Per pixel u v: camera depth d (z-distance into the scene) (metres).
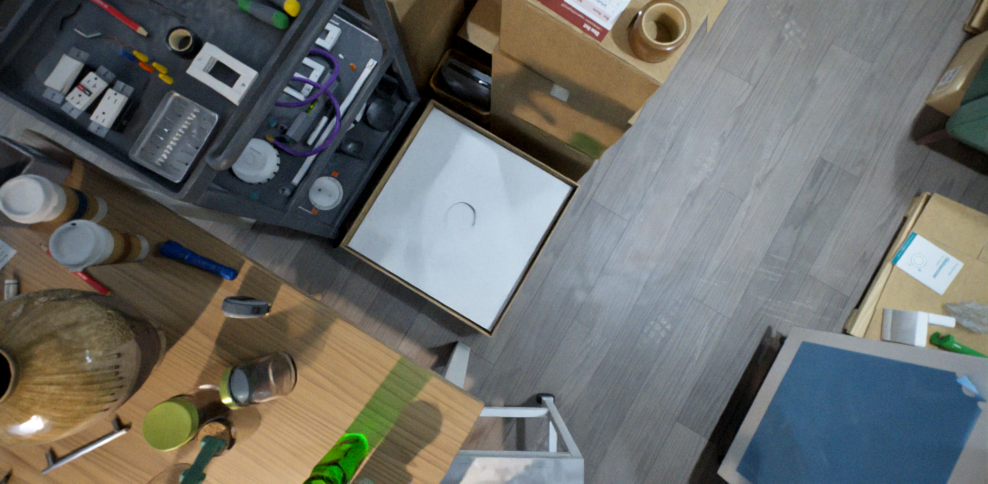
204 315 0.839
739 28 1.680
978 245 1.551
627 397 1.553
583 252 1.601
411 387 0.826
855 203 1.617
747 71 1.665
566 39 0.836
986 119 1.376
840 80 1.661
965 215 1.551
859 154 1.634
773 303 1.583
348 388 0.826
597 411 1.548
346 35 1.153
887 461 0.974
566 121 1.177
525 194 1.463
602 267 1.596
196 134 0.766
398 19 1.140
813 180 1.625
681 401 1.551
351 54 1.148
